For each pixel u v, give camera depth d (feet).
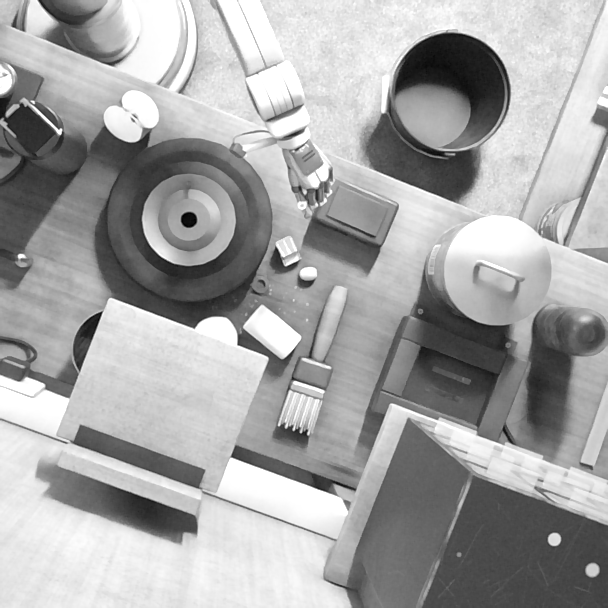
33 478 3.623
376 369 5.042
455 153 8.012
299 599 3.399
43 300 4.901
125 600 2.791
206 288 4.811
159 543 3.426
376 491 3.731
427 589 2.753
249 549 3.775
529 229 4.586
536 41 8.027
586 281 5.107
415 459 3.384
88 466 3.385
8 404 4.294
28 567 2.760
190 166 4.786
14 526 3.044
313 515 4.414
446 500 2.876
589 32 8.058
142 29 7.298
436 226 5.037
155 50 7.311
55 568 2.830
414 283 5.039
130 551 3.225
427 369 4.945
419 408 4.866
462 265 4.568
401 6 7.933
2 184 4.853
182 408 3.543
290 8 7.866
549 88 8.050
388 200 4.865
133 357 3.522
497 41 8.003
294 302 4.996
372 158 7.962
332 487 5.017
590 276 5.108
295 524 4.411
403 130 7.502
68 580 2.777
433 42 7.332
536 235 4.589
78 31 6.376
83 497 3.625
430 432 3.477
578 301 5.108
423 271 5.041
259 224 4.818
